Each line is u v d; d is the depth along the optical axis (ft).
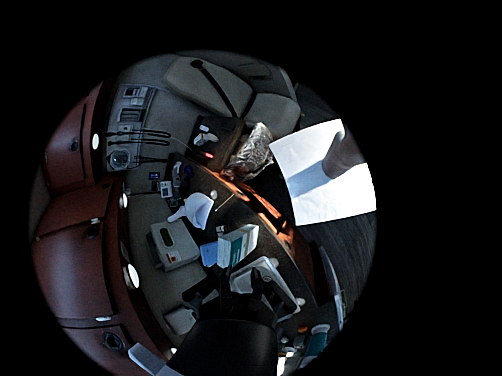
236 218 1.467
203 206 2.022
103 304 0.397
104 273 0.611
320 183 0.539
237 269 1.612
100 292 0.456
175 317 1.090
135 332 0.397
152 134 1.670
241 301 0.255
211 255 1.760
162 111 1.379
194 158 2.833
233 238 0.844
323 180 0.490
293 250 1.088
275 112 0.971
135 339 0.337
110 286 0.595
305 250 1.403
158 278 1.703
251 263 1.352
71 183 0.733
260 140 1.059
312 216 0.725
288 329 0.627
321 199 0.579
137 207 2.737
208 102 1.229
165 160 2.437
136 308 0.633
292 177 0.844
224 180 1.915
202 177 1.897
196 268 2.185
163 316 1.144
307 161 0.591
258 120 1.451
